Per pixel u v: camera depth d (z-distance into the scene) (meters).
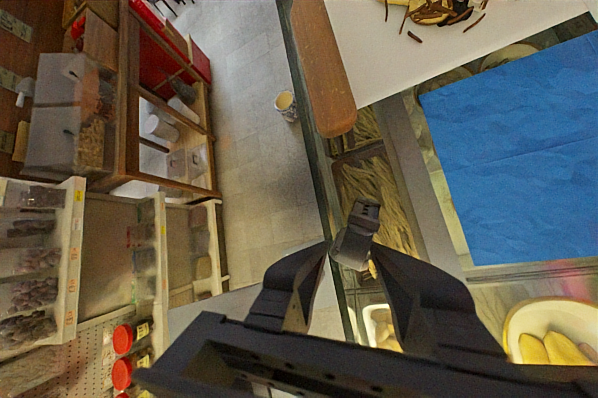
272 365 0.052
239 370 0.064
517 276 0.282
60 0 0.949
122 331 0.779
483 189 0.142
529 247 0.129
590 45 0.130
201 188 1.283
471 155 0.147
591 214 0.120
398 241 0.285
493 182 0.140
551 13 0.141
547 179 0.130
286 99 1.227
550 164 0.130
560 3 0.140
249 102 1.506
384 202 0.271
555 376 0.232
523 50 0.282
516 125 0.140
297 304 0.074
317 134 1.244
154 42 1.292
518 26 0.147
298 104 1.330
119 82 0.904
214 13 1.828
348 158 0.357
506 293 0.368
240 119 1.518
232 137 1.525
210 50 1.776
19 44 0.779
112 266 0.903
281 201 1.279
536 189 0.131
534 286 0.399
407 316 0.079
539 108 0.136
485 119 0.147
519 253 0.130
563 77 0.133
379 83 0.182
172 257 1.205
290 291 0.070
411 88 0.525
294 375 0.060
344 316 1.037
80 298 0.778
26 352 0.631
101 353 0.800
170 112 1.192
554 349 0.234
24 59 0.783
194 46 1.577
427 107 0.164
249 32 1.611
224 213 1.452
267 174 1.351
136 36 1.077
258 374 0.059
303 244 1.168
